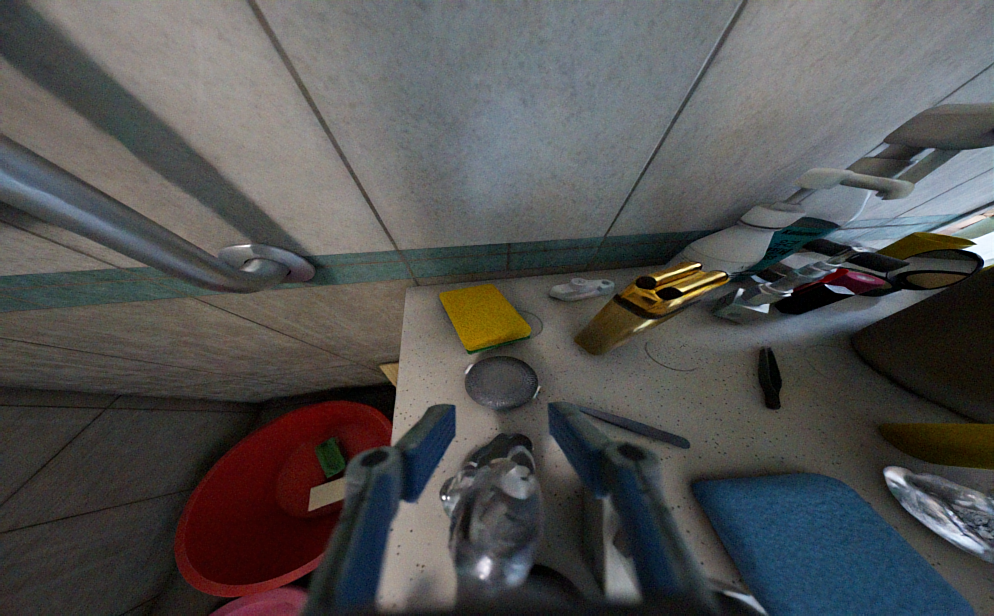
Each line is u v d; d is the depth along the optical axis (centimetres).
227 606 43.1
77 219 11.5
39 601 36.9
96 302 24.2
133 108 12.2
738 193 25.0
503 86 13.8
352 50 11.6
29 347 29.5
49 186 10.5
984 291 15.9
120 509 46.5
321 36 11.0
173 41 10.5
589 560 11.2
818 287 24.4
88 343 30.8
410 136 15.3
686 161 20.4
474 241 25.1
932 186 29.5
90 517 43.1
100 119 12.3
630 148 18.5
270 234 20.3
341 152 15.5
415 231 22.6
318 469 66.3
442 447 9.1
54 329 27.1
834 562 10.6
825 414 17.8
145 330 30.2
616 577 9.7
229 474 57.7
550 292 28.1
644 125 17.1
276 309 30.7
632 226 27.1
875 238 40.2
